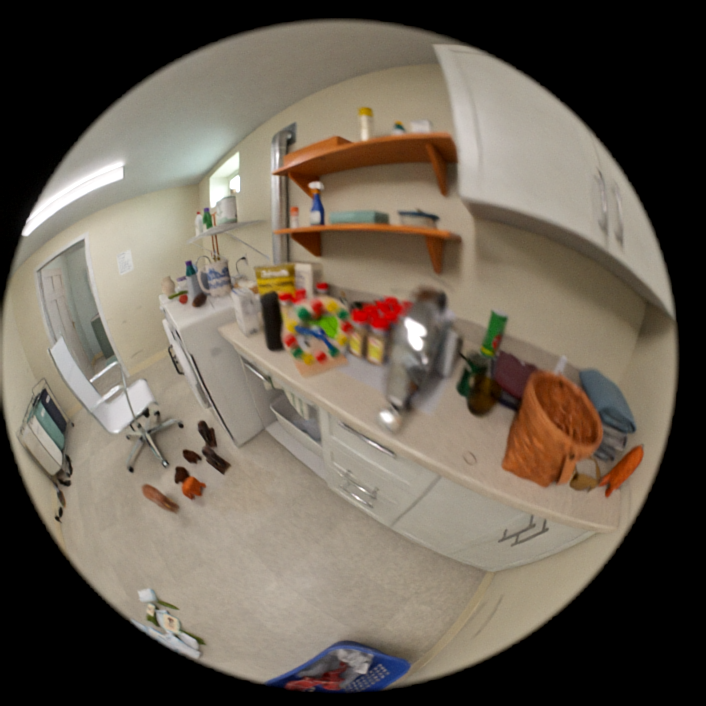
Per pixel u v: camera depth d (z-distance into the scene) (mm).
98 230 935
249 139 947
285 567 676
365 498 809
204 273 1149
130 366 1934
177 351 1014
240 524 862
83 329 1898
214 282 1096
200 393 1035
